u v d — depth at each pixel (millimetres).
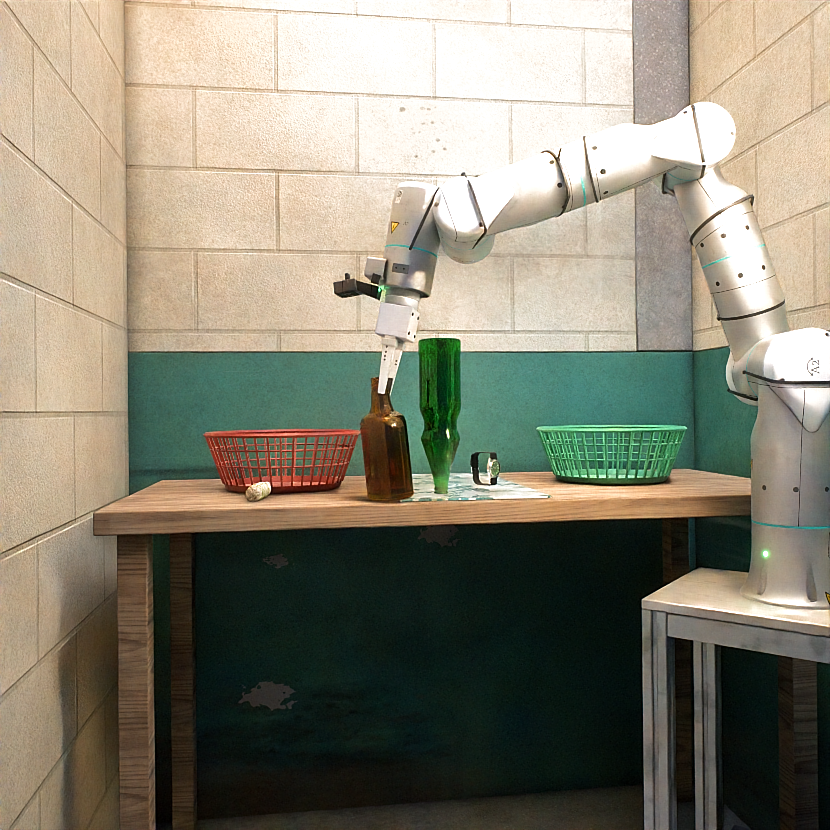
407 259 1342
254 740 1897
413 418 1953
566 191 1220
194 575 1821
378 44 1945
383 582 1941
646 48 2041
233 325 1894
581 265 2015
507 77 1990
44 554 1260
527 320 1994
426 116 1961
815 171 1556
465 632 1969
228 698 1889
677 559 1941
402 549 1948
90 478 1529
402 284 1341
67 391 1389
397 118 1951
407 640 1949
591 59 2021
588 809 1910
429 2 1963
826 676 1538
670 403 2046
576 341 2012
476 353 1976
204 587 1882
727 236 1247
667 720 1202
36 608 1221
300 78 1919
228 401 1892
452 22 1971
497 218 1231
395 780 1943
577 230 2013
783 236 1663
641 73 2039
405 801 1946
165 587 1870
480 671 1974
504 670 1982
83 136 1505
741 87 1817
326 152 1927
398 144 1951
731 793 1892
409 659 1949
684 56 2055
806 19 1579
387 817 1883
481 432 1977
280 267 1910
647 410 2037
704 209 1257
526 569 1991
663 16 2048
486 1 1983
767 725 1739
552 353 2003
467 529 1971
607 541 2021
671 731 1221
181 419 1877
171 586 1775
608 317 2024
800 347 1156
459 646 1967
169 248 1874
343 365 1930
